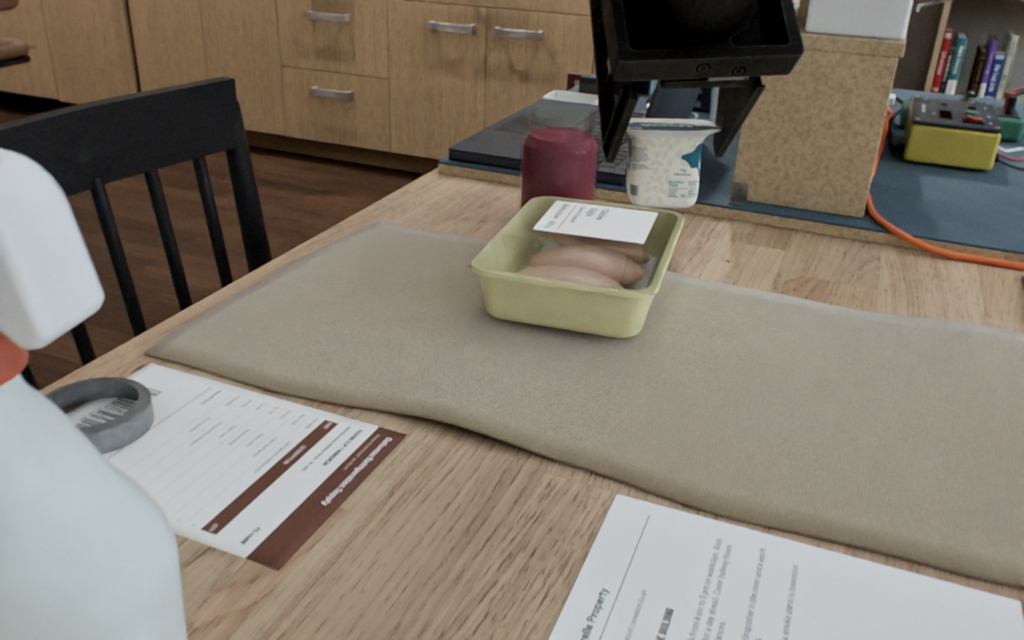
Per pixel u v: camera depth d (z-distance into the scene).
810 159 0.945
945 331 0.728
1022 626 0.439
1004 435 0.593
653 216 0.824
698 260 0.865
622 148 1.120
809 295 0.797
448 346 0.682
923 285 0.826
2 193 0.195
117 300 2.449
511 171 1.065
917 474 0.548
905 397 0.635
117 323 2.324
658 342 0.700
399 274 0.804
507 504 0.514
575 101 1.357
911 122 1.148
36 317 0.200
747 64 0.464
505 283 0.692
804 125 0.933
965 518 0.511
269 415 0.591
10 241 0.194
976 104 1.223
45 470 0.230
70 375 0.631
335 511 0.504
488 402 0.603
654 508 0.514
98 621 0.231
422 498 0.517
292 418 0.589
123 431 0.550
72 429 0.245
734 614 0.440
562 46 3.057
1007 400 0.635
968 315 0.769
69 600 0.227
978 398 0.636
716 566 0.471
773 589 0.457
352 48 3.386
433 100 3.336
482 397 0.609
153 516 0.249
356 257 0.837
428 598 0.445
